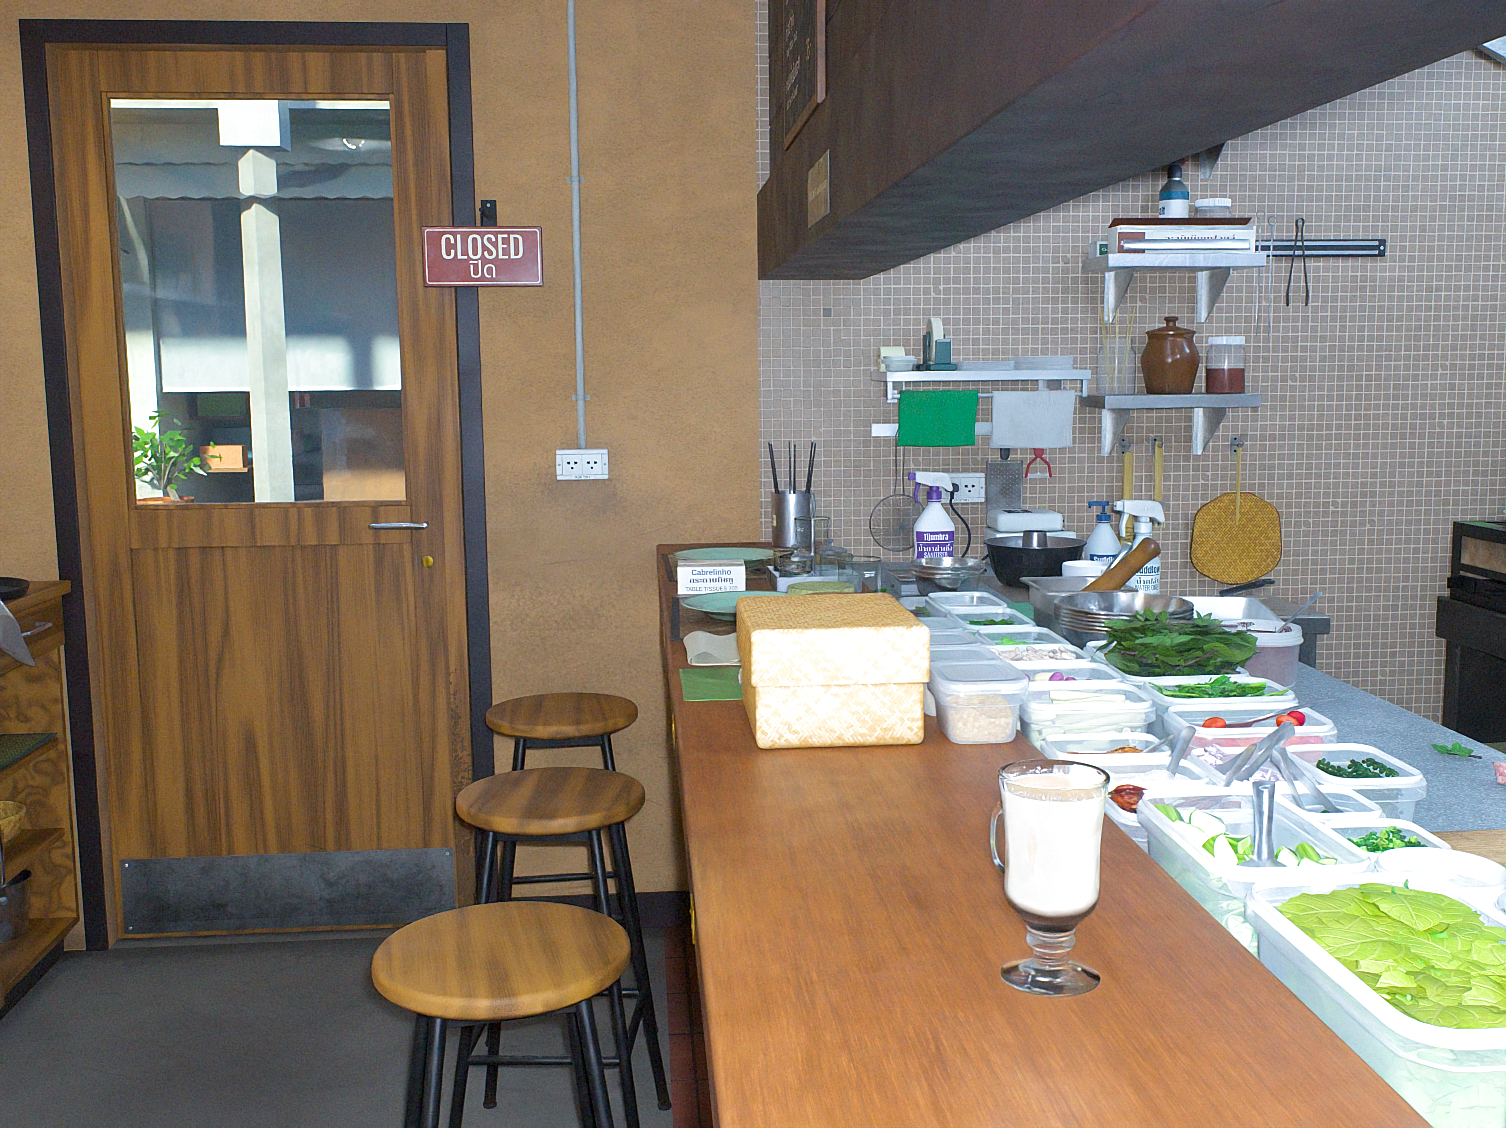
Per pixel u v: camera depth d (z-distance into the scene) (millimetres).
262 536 3482
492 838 2429
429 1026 1741
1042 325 3537
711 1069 930
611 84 3379
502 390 3447
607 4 3355
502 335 3431
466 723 3568
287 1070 2916
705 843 1316
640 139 3400
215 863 3572
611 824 2416
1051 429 3349
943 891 1191
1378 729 1917
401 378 3469
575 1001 1730
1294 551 3664
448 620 3532
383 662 3557
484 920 1933
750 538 3542
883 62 1680
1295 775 1473
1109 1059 902
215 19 3288
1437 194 3578
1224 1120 829
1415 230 3585
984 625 2388
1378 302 3600
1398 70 1007
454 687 3554
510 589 3509
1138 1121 828
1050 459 3581
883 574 3363
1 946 3306
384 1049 3002
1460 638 3605
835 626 1626
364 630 3543
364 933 3619
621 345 3457
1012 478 3555
